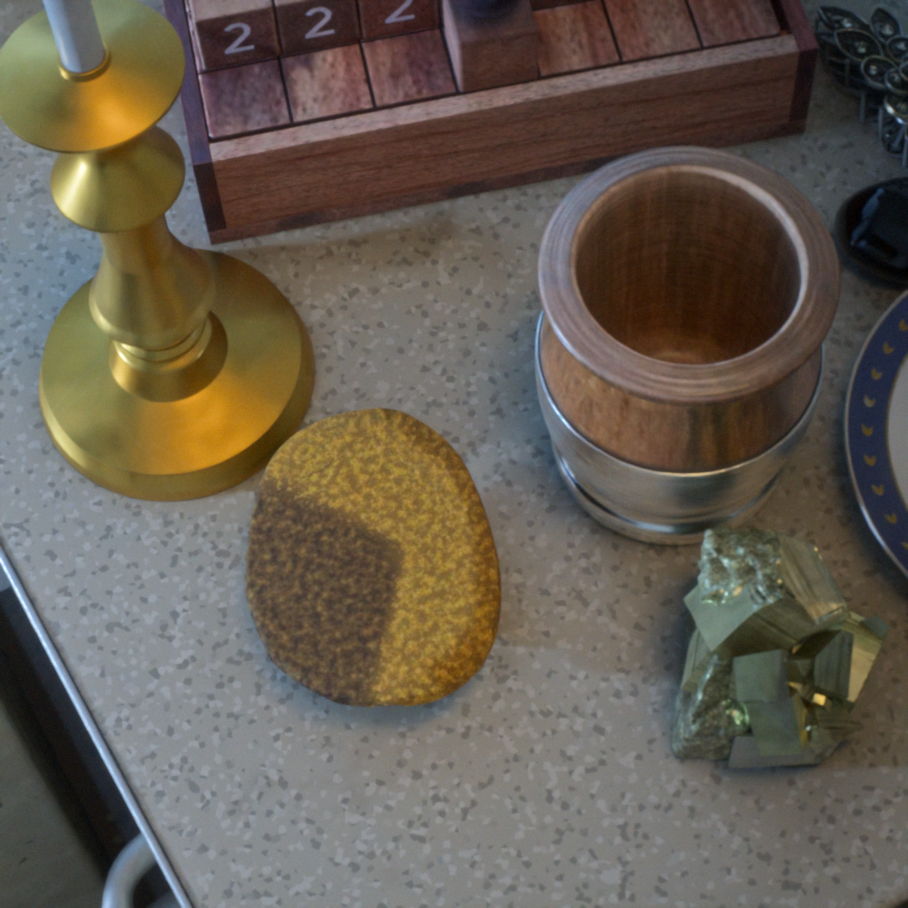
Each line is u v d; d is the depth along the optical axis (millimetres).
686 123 683
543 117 672
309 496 641
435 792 612
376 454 642
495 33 645
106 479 671
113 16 557
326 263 701
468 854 602
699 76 662
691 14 669
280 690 634
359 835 609
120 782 628
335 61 681
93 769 1550
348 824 611
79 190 583
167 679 641
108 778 1545
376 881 602
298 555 631
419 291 690
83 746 1560
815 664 569
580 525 643
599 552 638
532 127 675
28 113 547
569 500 648
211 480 664
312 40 680
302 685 609
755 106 679
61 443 679
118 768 631
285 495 644
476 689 624
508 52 651
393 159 682
